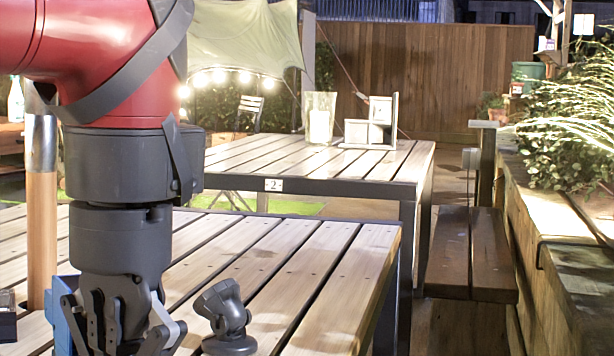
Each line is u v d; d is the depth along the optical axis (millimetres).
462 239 3297
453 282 2616
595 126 3027
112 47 579
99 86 589
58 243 1536
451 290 2587
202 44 8944
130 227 612
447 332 2800
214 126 13925
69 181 617
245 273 1363
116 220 608
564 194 2897
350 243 1672
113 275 617
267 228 1749
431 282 2607
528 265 2809
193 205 6680
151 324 625
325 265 1437
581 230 2373
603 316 1526
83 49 565
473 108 13223
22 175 4277
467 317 2796
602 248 2190
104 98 585
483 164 4765
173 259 1440
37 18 530
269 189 2575
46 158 1110
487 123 4774
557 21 9233
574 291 1698
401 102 13390
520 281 3128
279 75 10155
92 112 589
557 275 1843
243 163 2911
